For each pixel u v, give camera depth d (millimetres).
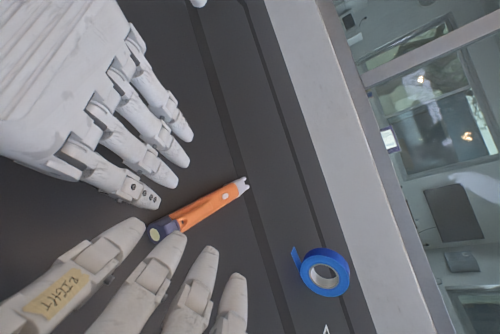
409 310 700
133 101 127
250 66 500
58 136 86
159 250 105
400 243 695
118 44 108
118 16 105
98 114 107
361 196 735
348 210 757
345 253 664
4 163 139
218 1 465
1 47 66
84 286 72
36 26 73
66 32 82
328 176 778
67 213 156
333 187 773
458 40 636
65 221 154
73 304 68
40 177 151
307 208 524
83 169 100
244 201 331
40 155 84
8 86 68
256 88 490
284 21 802
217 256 132
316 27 755
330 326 439
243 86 441
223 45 424
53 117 83
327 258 371
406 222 727
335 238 628
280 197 428
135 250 186
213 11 432
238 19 525
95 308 154
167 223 189
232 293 114
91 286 74
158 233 192
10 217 135
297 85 800
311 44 767
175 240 118
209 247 135
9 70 68
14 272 130
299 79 795
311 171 630
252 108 444
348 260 668
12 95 69
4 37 66
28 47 71
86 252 81
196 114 301
